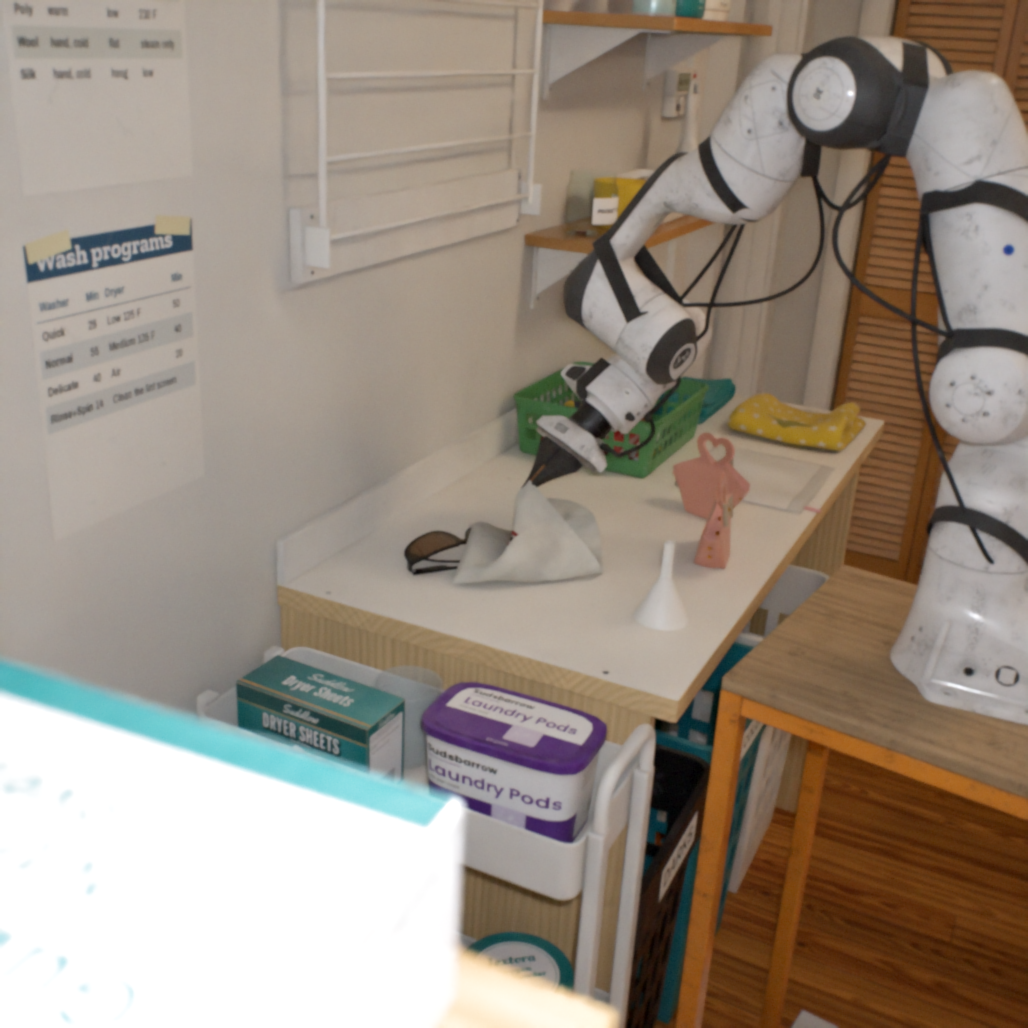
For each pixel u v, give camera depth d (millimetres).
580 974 1220
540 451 1581
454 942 322
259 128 1275
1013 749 1172
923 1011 2089
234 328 1310
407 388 1678
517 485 1846
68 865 275
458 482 1845
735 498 1723
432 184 1597
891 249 3359
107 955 250
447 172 1649
